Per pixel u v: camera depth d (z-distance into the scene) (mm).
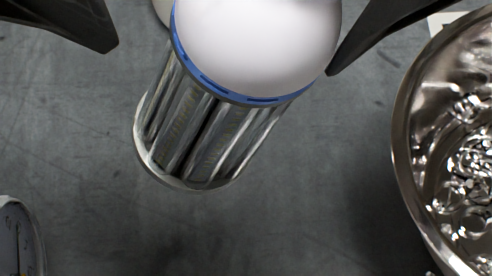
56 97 753
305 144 743
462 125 754
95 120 745
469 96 742
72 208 710
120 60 772
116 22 789
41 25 408
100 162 728
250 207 716
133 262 692
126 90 759
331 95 765
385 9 380
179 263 693
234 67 393
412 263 701
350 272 696
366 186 729
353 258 701
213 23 388
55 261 690
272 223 711
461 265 603
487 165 739
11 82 758
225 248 700
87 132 740
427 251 706
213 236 704
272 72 393
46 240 697
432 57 675
